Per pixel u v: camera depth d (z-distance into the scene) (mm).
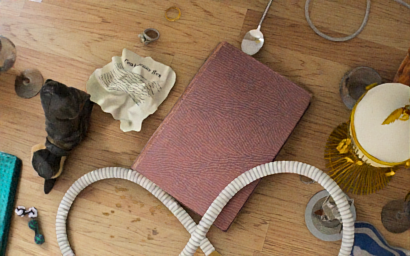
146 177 649
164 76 701
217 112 665
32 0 754
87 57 726
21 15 749
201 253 653
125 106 703
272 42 718
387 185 661
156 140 662
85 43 731
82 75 719
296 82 702
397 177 663
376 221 651
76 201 676
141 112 682
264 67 677
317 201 660
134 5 742
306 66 707
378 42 711
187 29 728
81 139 684
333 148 677
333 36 716
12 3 756
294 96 665
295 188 667
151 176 649
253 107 664
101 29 735
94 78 708
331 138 681
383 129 492
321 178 608
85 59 725
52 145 661
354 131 529
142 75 707
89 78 718
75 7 747
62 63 726
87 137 697
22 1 756
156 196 662
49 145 662
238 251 651
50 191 680
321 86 699
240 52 683
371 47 709
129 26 734
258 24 714
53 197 679
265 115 661
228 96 669
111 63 718
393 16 720
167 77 703
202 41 723
